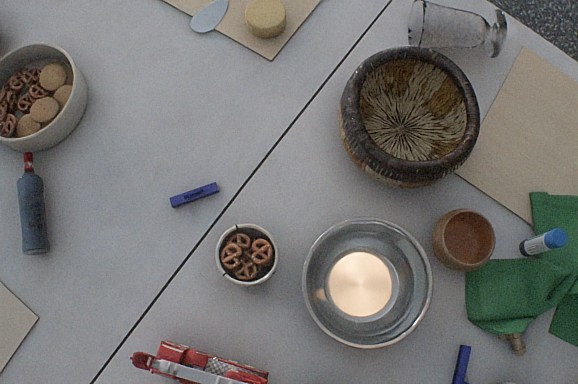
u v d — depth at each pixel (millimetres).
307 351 604
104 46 729
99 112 695
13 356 590
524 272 628
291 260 638
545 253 629
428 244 647
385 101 693
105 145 680
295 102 704
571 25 1692
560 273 606
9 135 648
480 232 634
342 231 605
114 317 611
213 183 654
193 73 716
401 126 682
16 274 623
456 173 673
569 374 594
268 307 620
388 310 618
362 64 619
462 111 646
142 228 646
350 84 612
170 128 689
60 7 752
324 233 586
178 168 672
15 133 671
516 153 684
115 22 742
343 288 628
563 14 1706
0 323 599
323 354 603
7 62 676
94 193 659
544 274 603
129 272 629
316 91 711
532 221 654
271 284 628
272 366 598
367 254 641
